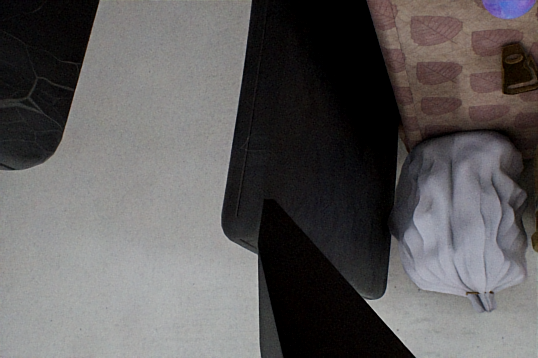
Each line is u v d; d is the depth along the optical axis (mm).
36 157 227
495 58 464
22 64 214
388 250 679
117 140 1015
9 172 1091
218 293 851
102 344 899
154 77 1027
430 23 417
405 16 409
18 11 209
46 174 1053
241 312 828
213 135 941
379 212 637
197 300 860
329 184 479
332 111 481
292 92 391
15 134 215
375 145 618
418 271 593
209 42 1004
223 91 961
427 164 612
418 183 607
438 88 514
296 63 397
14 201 1063
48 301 963
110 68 1075
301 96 407
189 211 914
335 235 504
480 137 592
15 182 1077
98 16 1130
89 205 994
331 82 476
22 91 215
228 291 845
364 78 584
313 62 431
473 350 700
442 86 510
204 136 948
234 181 358
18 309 982
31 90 219
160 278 896
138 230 939
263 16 387
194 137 955
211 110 958
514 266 558
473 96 529
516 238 578
